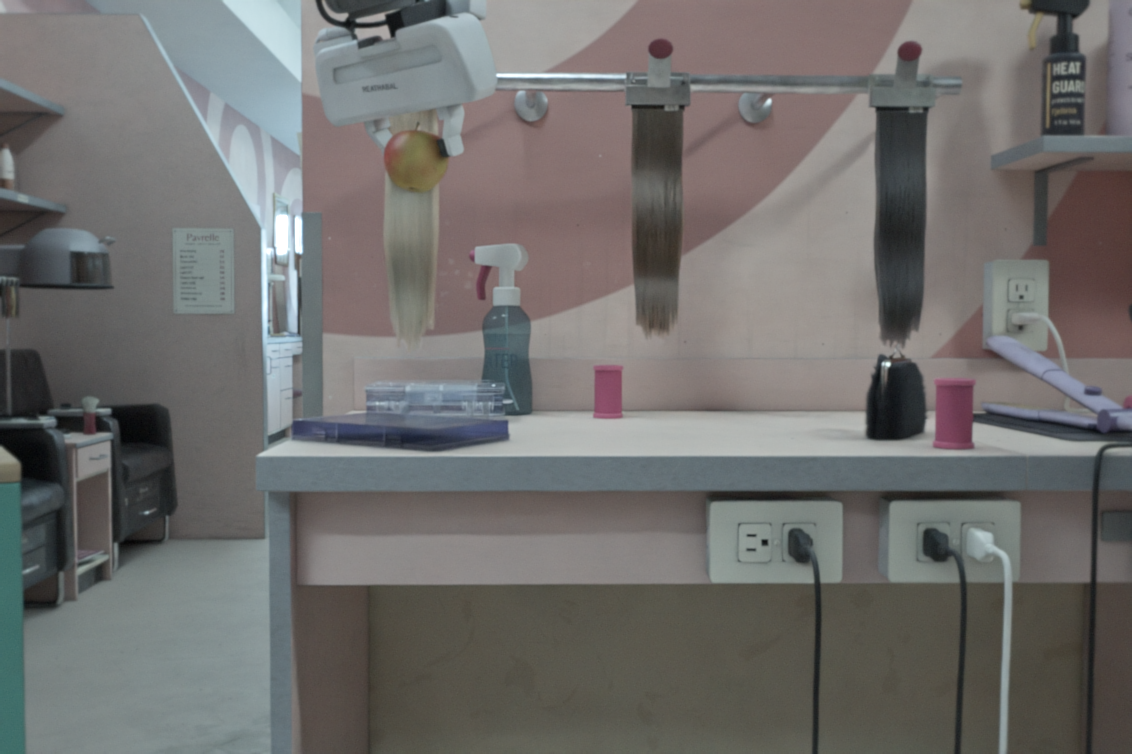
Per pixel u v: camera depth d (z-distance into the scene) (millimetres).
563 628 1422
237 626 3471
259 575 4176
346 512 980
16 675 805
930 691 1439
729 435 1108
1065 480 950
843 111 1425
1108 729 1378
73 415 4100
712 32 1415
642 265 1280
